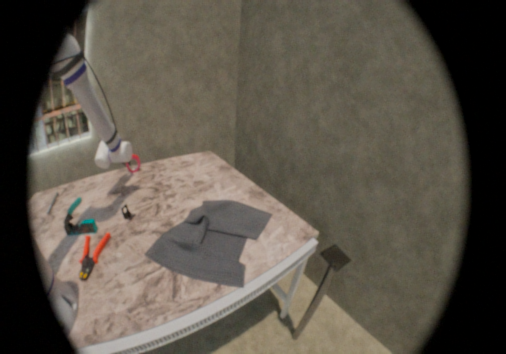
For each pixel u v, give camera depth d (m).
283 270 0.522
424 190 0.497
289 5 0.887
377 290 0.748
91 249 0.447
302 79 1.003
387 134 0.629
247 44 1.388
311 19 0.797
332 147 0.934
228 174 1.162
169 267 0.477
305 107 1.041
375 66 0.587
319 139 1.004
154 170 1.152
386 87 0.572
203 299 0.407
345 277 0.961
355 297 0.891
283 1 0.914
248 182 1.073
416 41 0.364
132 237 0.559
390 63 0.515
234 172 1.199
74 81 0.319
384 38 0.493
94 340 0.212
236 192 0.951
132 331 0.277
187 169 1.199
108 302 0.315
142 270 0.445
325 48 0.795
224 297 0.424
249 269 0.515
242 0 1.278
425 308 0.458
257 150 1.589
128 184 0.932
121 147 0.705
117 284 0.374
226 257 0.527
